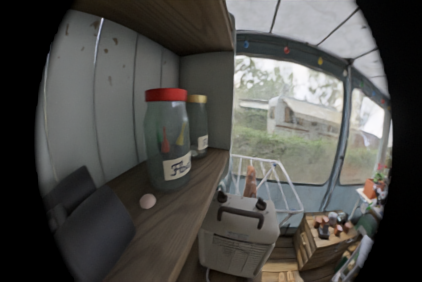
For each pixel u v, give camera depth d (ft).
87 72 0.284
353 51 1.056
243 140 10.573
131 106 0.637
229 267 0.868
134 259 0.205
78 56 0.204
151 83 0.790
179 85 1.185
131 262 0.192
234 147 11.379
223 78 1.033
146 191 0.502
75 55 0.184
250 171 2.402
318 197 2.879
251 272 0.796
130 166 0.666
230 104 1.062
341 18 0.650
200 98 0.826
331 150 7.854
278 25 2.009
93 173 0.378
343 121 2.122
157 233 0.316
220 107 1.097
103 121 0.439
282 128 16.957
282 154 9.655
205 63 1.053
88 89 0.313
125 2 0.256
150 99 0.433
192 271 0.930
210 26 0.603
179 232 0.341
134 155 0.702
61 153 0.183
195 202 0.491
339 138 2.282
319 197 2.861
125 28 0.431
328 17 0.905
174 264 0.234
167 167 0.485
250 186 1.992
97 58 0.321
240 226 0.730
